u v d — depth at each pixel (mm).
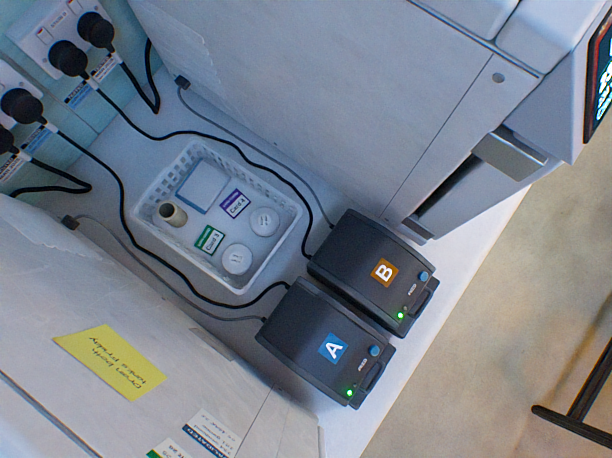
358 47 323
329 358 529
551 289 1545
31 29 485
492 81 265
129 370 302
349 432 621
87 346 292
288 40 379
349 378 536
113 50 579
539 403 1456
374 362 549
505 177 355
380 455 1418
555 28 214
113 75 671
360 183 583
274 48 408
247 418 385
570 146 271
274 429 409
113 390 263
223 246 682
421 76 305
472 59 260
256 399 464
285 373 639
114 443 213
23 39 483
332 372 529
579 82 235
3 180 558
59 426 199
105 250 682
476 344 1500
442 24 252
